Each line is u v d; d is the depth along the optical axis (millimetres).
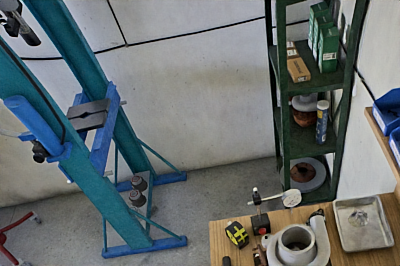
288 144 1629
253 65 1823
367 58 1164
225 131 2217
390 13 977
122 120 1988
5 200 2551
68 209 2482
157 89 1891
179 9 1544
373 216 1040
